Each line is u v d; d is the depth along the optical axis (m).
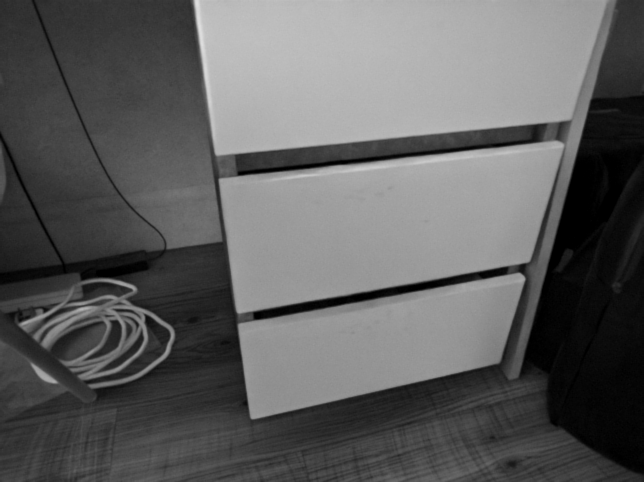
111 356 0.814
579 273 0.666
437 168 0.506
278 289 0.536
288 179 0.466
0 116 0.900
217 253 1.116
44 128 0.932
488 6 0.427
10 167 0.953
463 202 0.541
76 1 0.836
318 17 0.394
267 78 0.409
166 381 0.790
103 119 0.952
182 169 1.051
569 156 0.566
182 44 0.918
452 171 0.514
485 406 0.747
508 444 0.690
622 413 0.606
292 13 0.387
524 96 0.488
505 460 0.669
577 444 0.690
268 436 0.702
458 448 0.685
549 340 0.710
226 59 0.392
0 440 0.697
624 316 0.554
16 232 1.010
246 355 0.578
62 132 0.944
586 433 0.657
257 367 0.594
